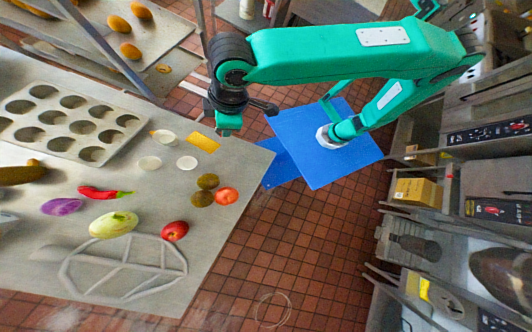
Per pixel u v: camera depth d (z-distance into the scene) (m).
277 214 1.448
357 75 0.203
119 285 0.413
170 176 0.510
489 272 0.919
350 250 1.545
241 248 1.297
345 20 1.238
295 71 0.174
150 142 0.520
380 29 0.176
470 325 0.878
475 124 1.167
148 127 0.531
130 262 0.423
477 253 1.044
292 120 0.742
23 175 0.379
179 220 0.461
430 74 0.226
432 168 1.425
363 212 1.697
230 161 0.574
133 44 0.620
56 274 0.388
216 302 1.161
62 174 0.440
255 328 1.183
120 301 0.390
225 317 1.153
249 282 1.249
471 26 1.838
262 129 1.631
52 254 0.368
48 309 0.940
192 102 1.506
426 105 1.756
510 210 0.918
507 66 1.205
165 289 0.423
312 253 1.440
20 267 0.376
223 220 0.518
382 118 0.431
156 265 0.443
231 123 0.264
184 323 1.085
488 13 1.728
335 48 0.167
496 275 0.892
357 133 0.607
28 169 0.389
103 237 0.371
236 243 1.298
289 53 0.162
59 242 0.404
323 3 1.181
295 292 1.320
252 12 1.573
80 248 0.393
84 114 0.463
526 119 0.962
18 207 0.401
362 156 0.799
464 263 1.316
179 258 0.450
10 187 0.406
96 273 0.407
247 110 1.641
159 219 0.473
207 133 0.579
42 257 0.361
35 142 0.418
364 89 2.223
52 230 0.406
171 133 0.500
